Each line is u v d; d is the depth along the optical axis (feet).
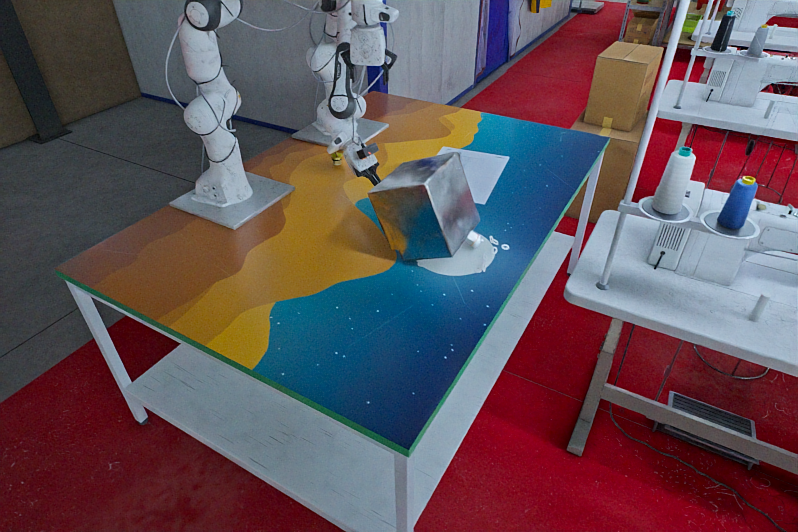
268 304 4.940
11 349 8.091
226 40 13.875
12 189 12.132
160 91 16.359
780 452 5.557
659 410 6.065
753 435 6.324
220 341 4.562
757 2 12.553
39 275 9.555
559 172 6.974
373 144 6.319
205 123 5.539
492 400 7.215
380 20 4.786
